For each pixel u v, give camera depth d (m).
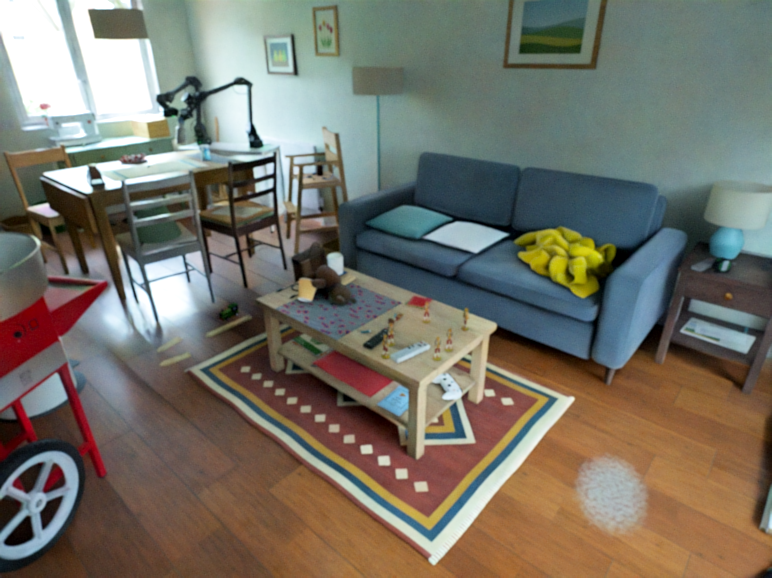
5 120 4.146
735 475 1.860
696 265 2.252
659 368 2.485
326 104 4.111
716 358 2.559
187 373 2.491
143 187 2.651
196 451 2.004
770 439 2.028
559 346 2.421
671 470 1.887
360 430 2.097
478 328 2.060
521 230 2.990
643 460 1.934
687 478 1.851
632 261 2.228
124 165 3.549
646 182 2.679
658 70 2.465
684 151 2.510
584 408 2.216
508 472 1.874
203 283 3.465
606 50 2.589
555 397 2.273
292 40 4.100
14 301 1.353
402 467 1.909
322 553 1.591
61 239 4.323
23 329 1.490
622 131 2.671
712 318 2.629
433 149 3.543
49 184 3.221
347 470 1.892
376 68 3.233
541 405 2.223
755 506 1.735
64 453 1.630
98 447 2.032
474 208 3.149
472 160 3.125
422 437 1.921
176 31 4.975
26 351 1.506
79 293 1.698
